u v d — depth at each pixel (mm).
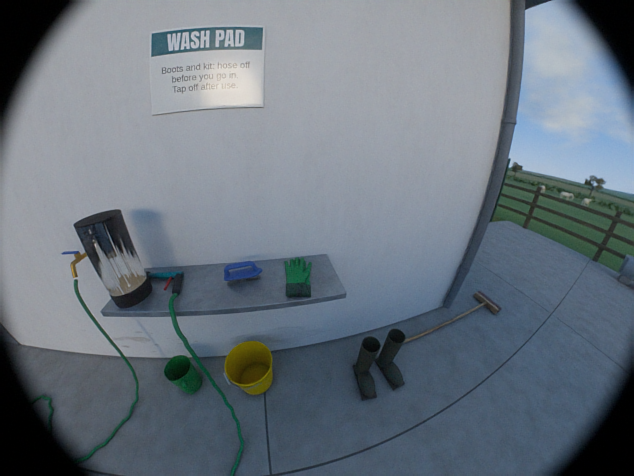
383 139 768
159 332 879
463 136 867
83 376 640
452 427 679
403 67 642
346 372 1067
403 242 1064
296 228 841
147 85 437
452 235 1183
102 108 405
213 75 495
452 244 1227
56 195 437
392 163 829
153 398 717
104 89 380
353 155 766
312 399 898
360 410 838
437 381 956
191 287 637
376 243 1007
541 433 478
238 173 675
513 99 770
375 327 1396
